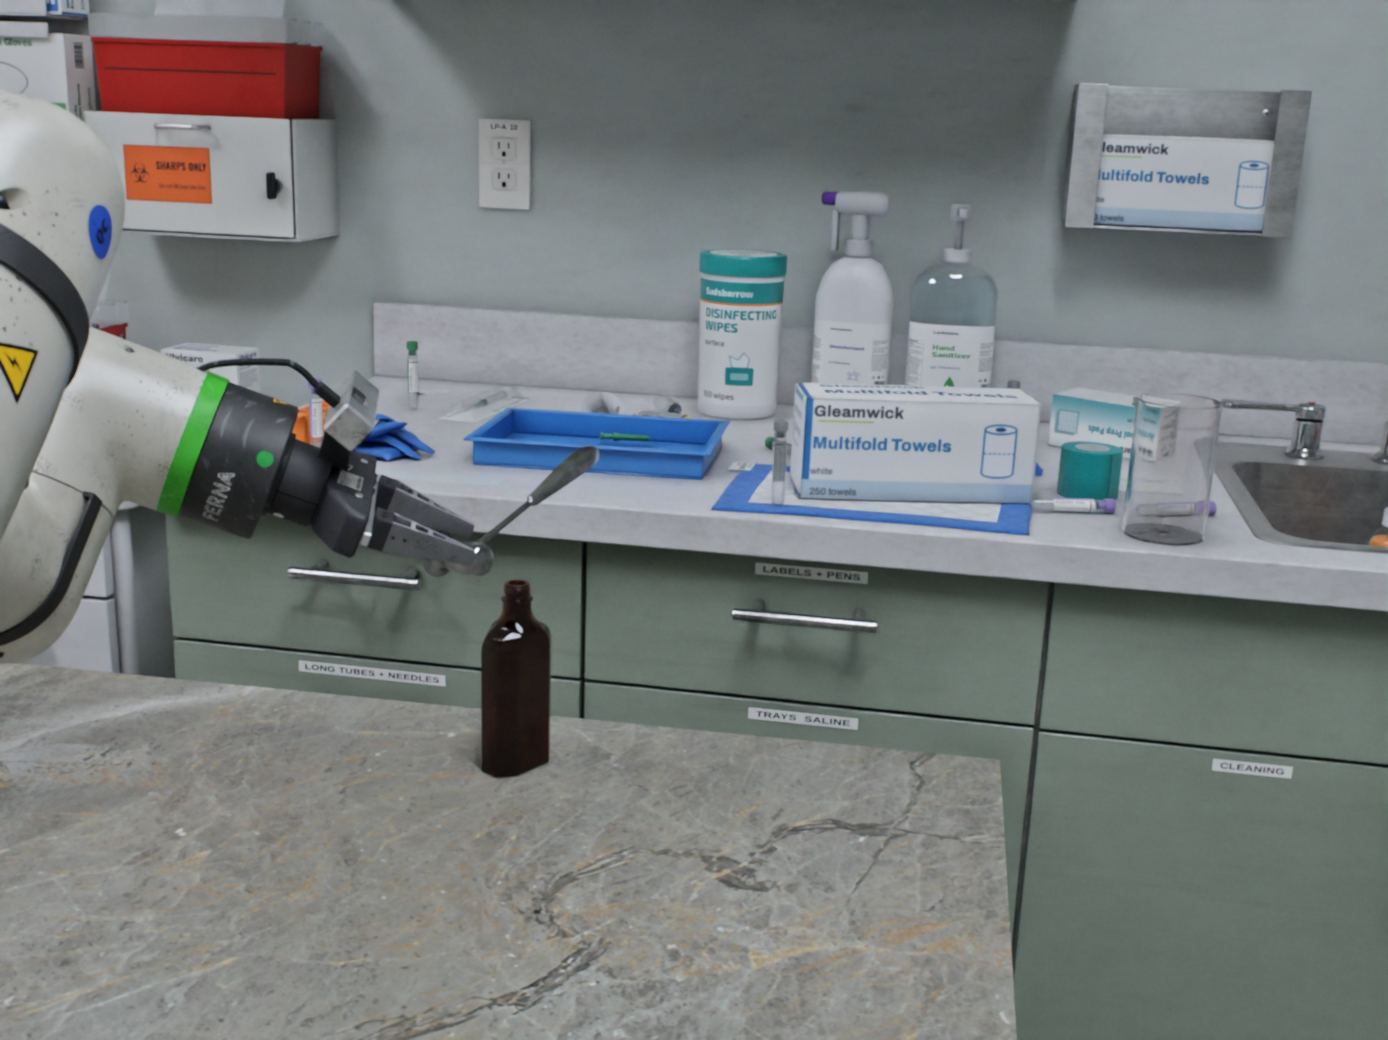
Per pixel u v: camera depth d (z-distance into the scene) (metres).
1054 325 1.937
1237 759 1.433
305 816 1.137
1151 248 1.891
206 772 1.205
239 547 1.572
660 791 1.201
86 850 1.075
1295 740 1.418
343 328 2.118
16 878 1.033
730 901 1.037
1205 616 1.403
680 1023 0.897
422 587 1.545
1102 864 1.486
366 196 2.062
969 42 1.868
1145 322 1.915
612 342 2.023
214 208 1.964
